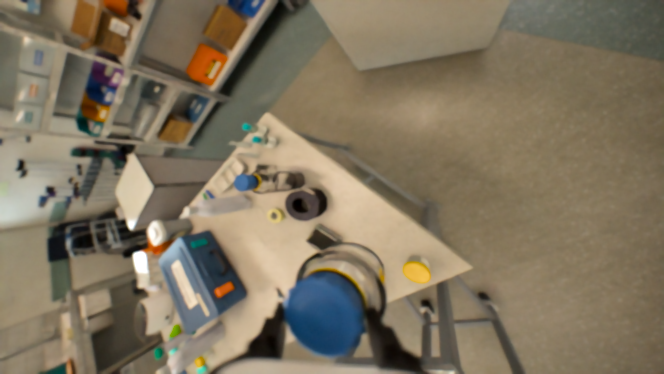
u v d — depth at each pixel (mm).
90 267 2534
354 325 121
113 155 2334
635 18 752
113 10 1353
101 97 1644
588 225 782
